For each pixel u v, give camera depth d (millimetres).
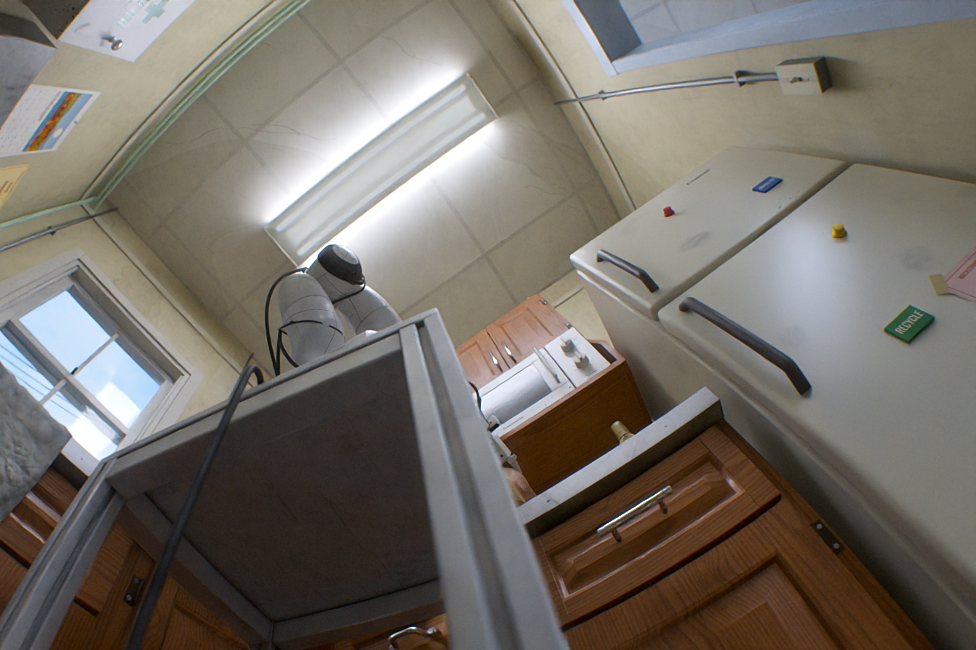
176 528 242
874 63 446
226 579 585
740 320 587
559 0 1252
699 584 446
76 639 465
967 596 198
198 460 434
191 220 2177
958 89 331
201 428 432
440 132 1932
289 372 444
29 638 285
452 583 173
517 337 1650
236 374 2330
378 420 462
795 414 432
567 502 664
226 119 1938
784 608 355
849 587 311
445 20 1741
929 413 293
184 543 533
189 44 1373
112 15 739
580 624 536
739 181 815
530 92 1913
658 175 1558
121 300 1795
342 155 2062
